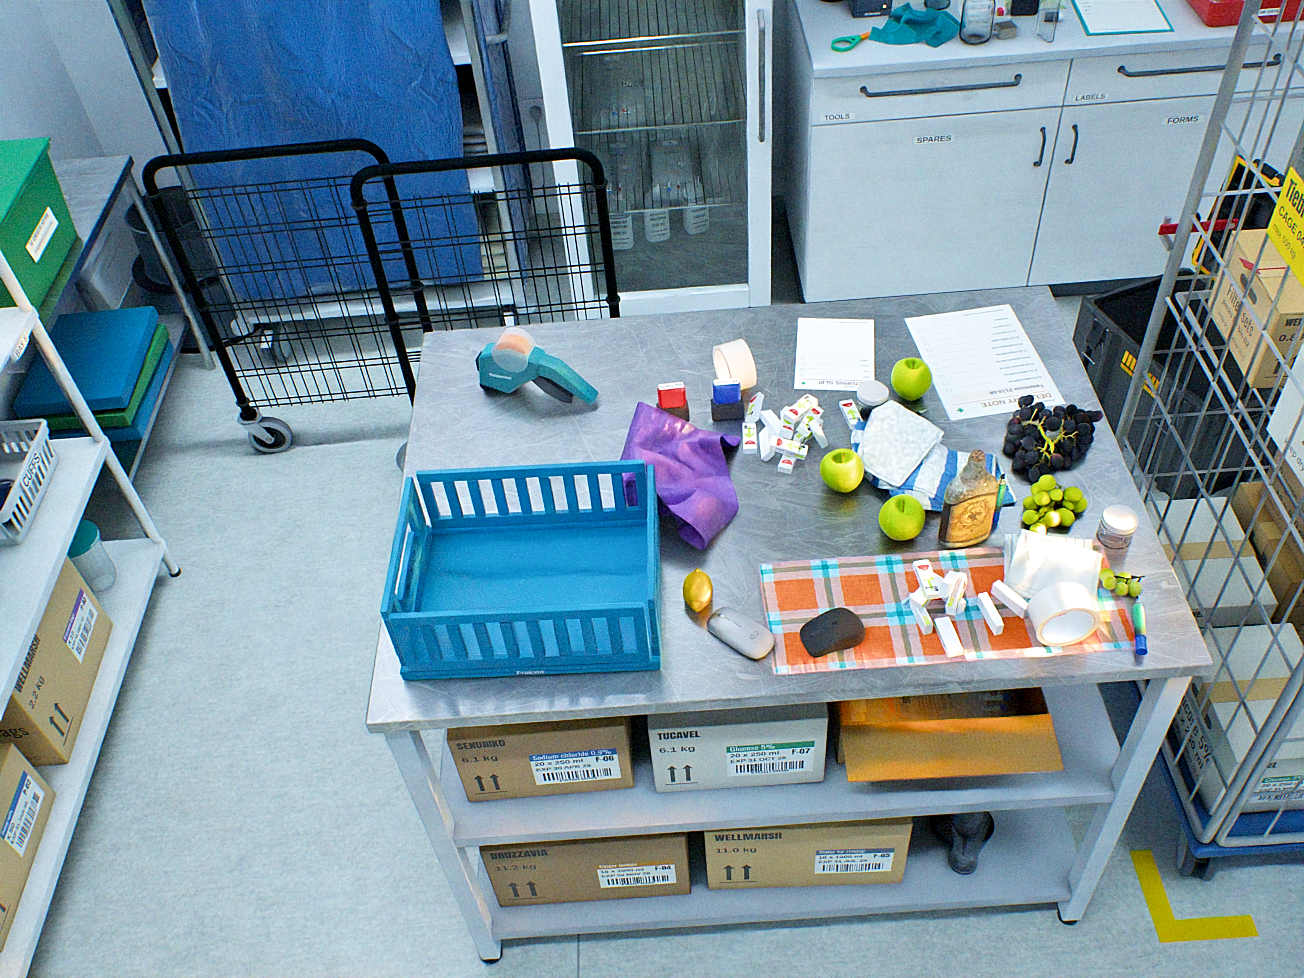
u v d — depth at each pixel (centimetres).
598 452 214.9
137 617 300.3
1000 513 198.8
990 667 178.0
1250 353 210.5
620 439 216.8
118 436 331.2
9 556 265.1
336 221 347.1
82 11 362.2
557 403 224.6
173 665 306.1
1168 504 239.3
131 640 296.2
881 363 226.7
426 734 287.1
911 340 230.7
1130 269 371.8
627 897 240.2
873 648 181.6
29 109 350.8
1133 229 360.9
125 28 304.6
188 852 269.5
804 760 206.3
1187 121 335.1
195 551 333.1
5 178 279.2
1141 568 189.0
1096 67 322.1
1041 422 205.0
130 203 410.9
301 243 354.5
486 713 178.0
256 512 342.0
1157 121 334.7
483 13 323.7
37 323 263.5
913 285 372.8
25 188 278.0
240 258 353.6
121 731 293.2
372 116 322.6
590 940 249.7
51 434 330.1
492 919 239.7
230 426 368.3
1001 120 332.5
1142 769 200.4
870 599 188.0
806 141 343.4
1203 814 240.4
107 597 305.0
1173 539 262.9
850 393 221.4
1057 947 242.6
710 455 209.1
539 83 385.2
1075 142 334.6
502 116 348.5
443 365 234.4
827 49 324.2
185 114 321.0
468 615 171.0
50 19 363.5
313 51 310.4
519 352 218.4
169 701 298.5
